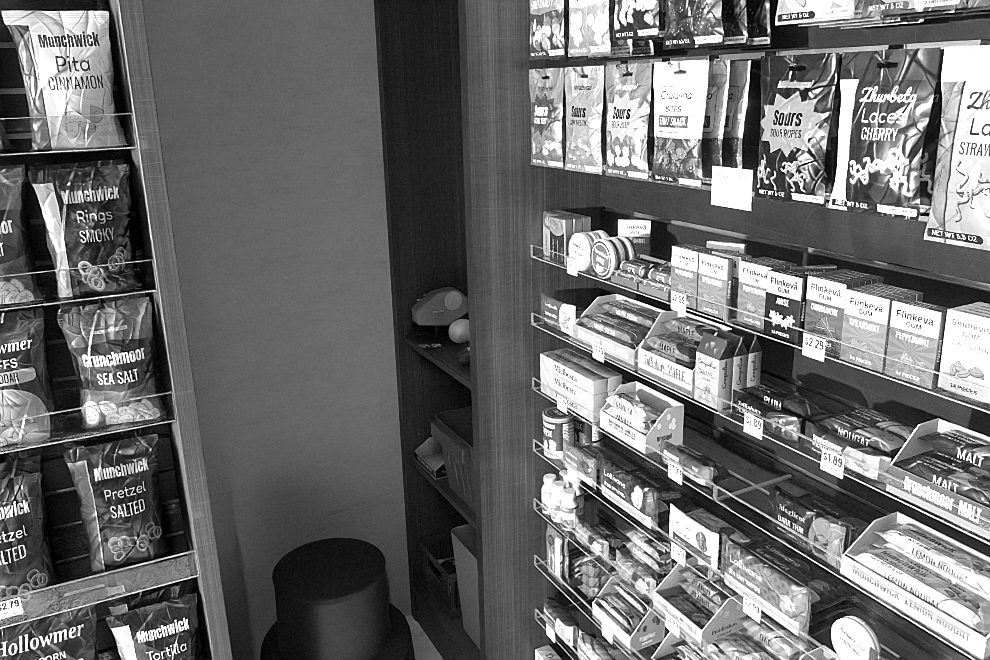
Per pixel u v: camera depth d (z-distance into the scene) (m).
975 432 1.011
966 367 0.923
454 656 2.212
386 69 2.020
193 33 1.837
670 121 1.274
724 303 1.257
